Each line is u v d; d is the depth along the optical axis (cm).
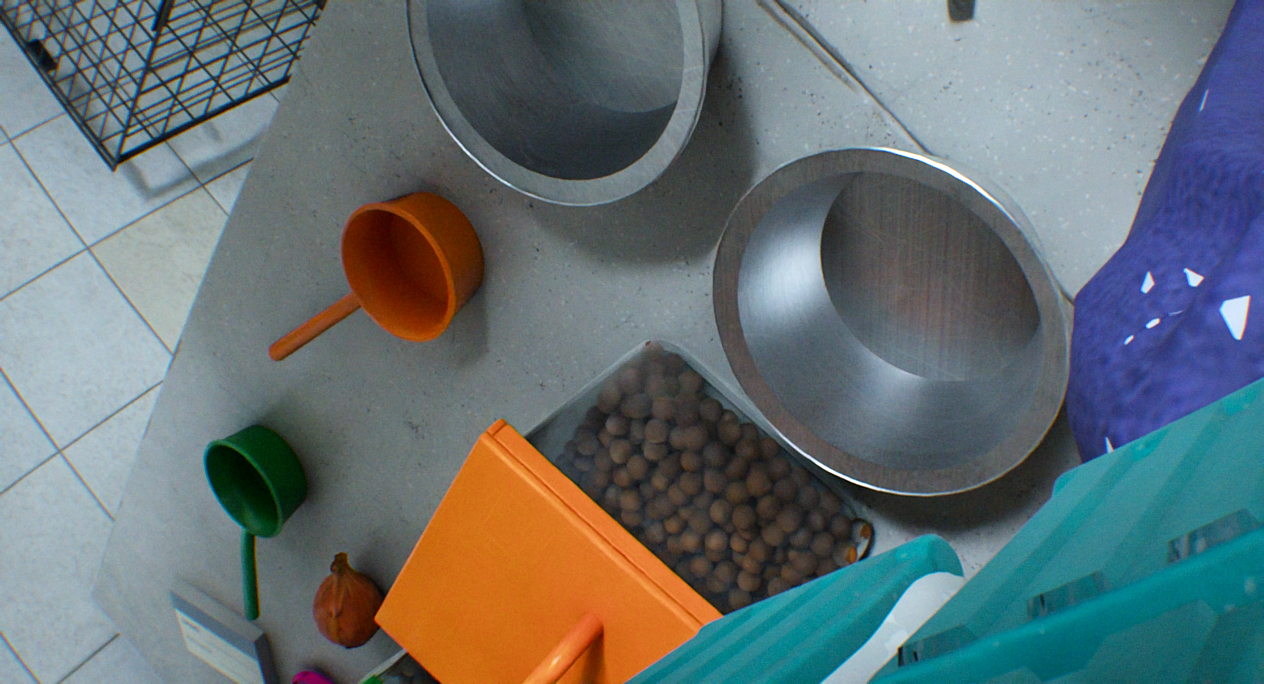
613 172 49.3
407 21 50.7
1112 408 15.5
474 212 61.2
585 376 62.3
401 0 57.4
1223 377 14.0
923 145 47.7
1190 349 14.3
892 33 46.1
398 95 60.2
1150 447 5.8
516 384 65.1
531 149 52.0
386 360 69.7
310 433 77.0
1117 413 15.4
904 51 46.2
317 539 82.3
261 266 72.0
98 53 155.2
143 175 149.2
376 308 63.5
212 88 151.9
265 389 77.5
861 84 47.9
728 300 49.0
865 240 50.6
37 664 108.5
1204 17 39.5
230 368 78.6
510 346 64.1
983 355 50.2
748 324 49.6
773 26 48.5
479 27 52.4
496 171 51.9
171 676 109.3
